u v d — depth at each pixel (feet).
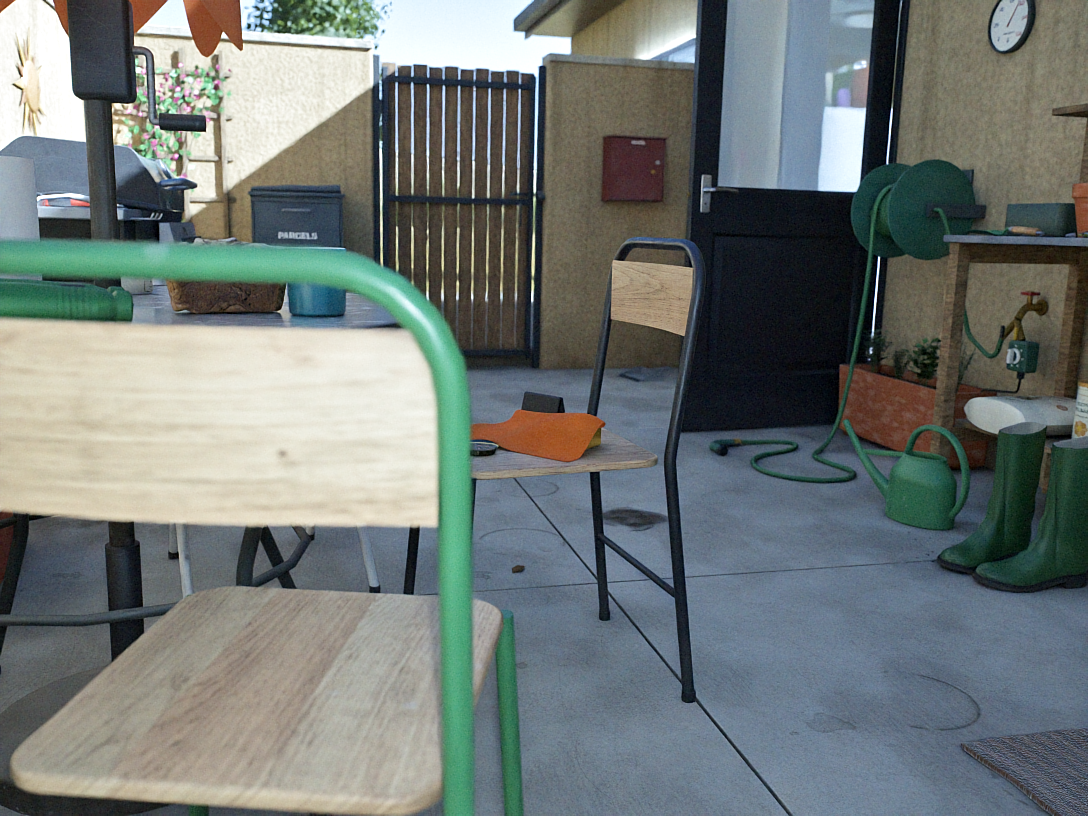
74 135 15.831
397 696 2.694
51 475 1.945
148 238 8.928
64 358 1.894
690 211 12.947
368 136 17.650
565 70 18.289
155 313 4.456
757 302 13.514
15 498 1.972
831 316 13.949
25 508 1.971
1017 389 10.862
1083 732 5.477
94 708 2.588
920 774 5.073
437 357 1.840
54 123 14.566
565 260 18.948
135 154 8.764
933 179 11.625
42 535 8.522
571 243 18.916
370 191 17.833
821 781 4.986
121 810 4.548
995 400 9.548
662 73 18.745
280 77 17.116
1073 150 10.462
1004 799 4.865
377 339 1.875
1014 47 11.201
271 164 17.338
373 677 2.803
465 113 18.229
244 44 16.881
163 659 2.885
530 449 5.677
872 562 8.342
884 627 6.965
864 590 7.680
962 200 11.770
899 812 4.734
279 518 1.928
